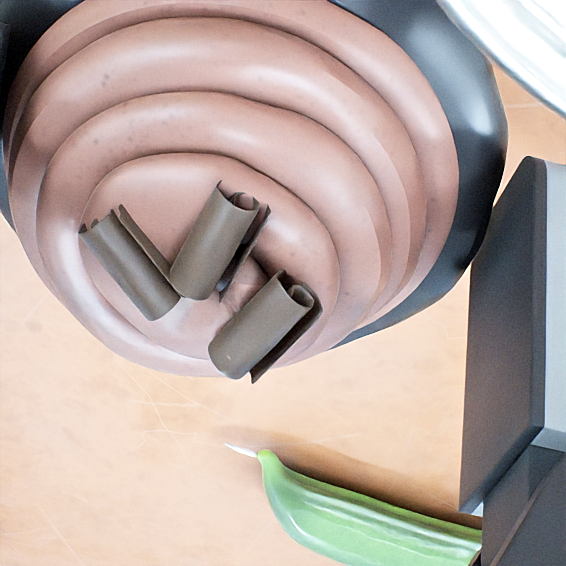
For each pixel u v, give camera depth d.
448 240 0.179
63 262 0.165
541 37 0.074
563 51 0.075
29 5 0.166
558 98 0.073
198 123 0.153
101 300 0.168
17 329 0.253
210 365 0.170
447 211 0.174
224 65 0.154
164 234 0.156
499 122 0.170
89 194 0.160
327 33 0.159
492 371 0.167
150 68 0.155
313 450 0.262
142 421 0.263
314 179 0.156
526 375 0.155
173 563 0.289
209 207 0.152
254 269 0.157
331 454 0.262
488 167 0.172
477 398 0.171
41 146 0.162
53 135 0.161
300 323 0.159
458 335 0.240
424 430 0.255
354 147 0.159
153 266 0.157
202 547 0.284
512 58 0.072
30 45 0.169
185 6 0.157
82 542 0.289
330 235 0.159
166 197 0.153
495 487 0.162
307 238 0.155
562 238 0.164
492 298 0.174
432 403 0.250
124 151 0.156
